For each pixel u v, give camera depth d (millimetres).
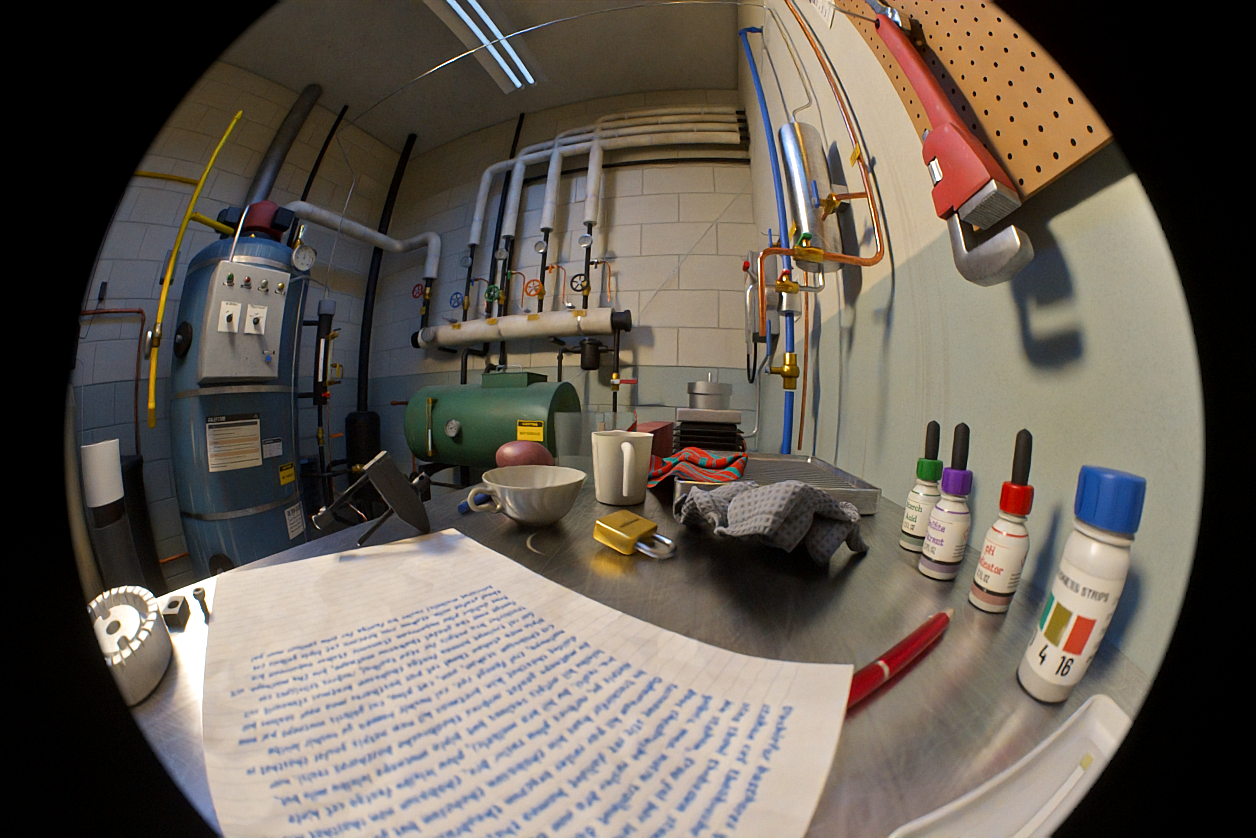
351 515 2047
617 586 202
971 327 222
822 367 724
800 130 431
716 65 1241
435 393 1581
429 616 146
